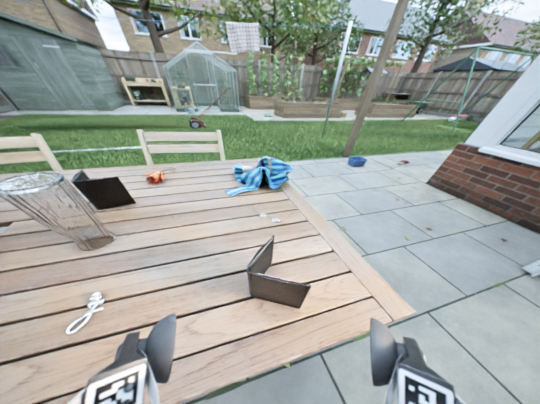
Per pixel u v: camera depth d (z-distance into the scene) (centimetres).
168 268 38.7
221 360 26.4
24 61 453.0
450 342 87.3
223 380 24.7
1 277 35.4
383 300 34.9
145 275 37.1
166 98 682.1
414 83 899.4
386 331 11.3
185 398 23.2
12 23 410.7
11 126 354.3
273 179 71.6
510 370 79.5
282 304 33.3
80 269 37.6
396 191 211.5
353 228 153.5
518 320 97.2
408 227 157.8
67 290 33.9
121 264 39.0
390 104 742.5
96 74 524.2
